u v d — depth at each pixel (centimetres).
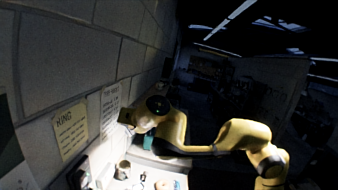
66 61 28.5
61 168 31.6
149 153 112.1
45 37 20.3
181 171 111.0
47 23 19.5
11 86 15.2
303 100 659.9
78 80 35.2
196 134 332.9
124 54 63.4
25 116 19.2
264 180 46.7
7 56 13.3
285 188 91.6
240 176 208.2
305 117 454.8
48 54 22.4
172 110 39.7
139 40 78.7
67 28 25.4
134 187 75.8
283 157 40.5
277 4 226.4
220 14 375.6
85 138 43.8
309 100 607.9
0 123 13.1
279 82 233.1
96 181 56.6
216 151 36.6
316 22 237.5
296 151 317.2
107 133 63.4
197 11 372.7
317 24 218.9
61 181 31.3
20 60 16.1
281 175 40.0
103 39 42.3
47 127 25.7
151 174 90.1
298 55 277.6
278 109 222.0
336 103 417.1
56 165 29.4
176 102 281.3
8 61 13.7
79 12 27.1
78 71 34.3
